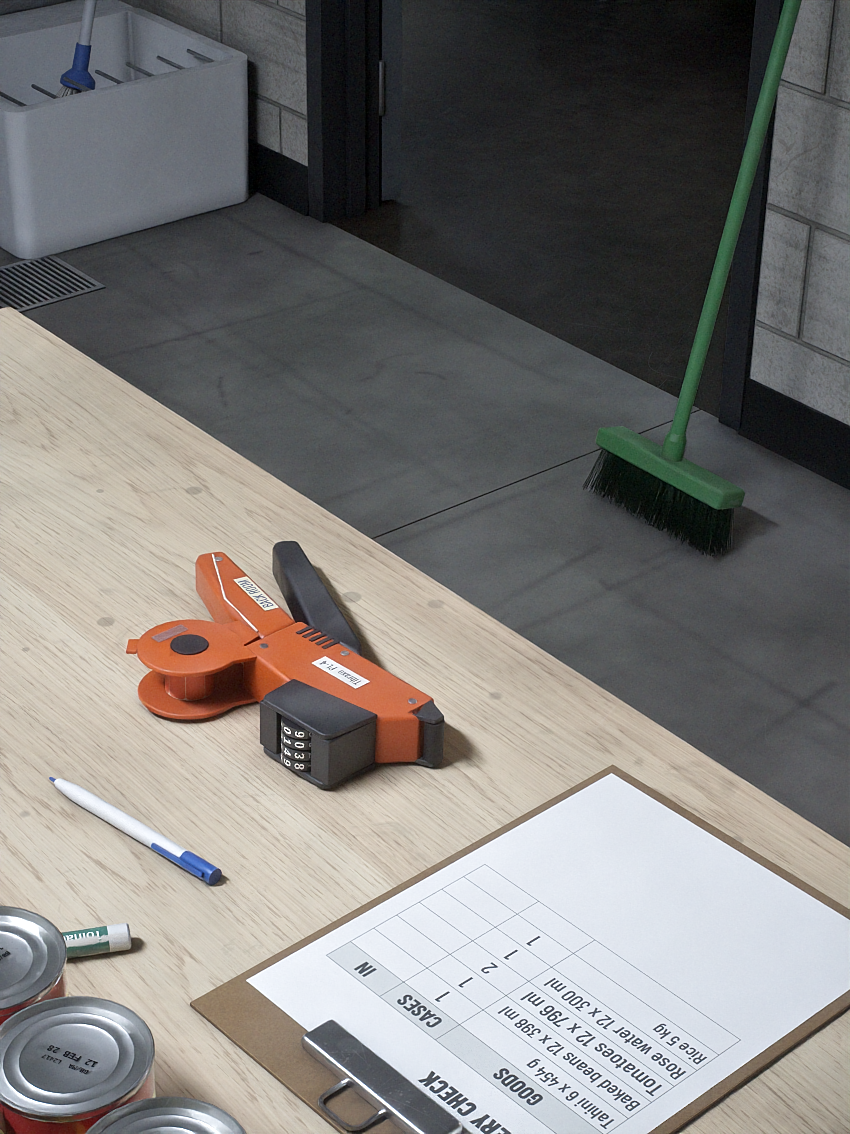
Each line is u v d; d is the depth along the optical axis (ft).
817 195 11.078
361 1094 3.586
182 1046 3.710
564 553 10.922
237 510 5.275
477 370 12.681
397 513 11.246
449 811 4.273
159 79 13.995
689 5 18.812
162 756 4.418
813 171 11.047
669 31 18.185
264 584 4.986
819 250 11.187
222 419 12.120
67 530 5.185
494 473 11.623
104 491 5.348
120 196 14.175
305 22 14.033
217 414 12.171
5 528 5.190
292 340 12.999
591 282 13.777
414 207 14.814
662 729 4.517
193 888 4.065
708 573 10.772
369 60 14.240
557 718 4.546
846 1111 3.597
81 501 5.304
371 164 14.612
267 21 14.349
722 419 12.125
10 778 4.349
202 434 5.608
